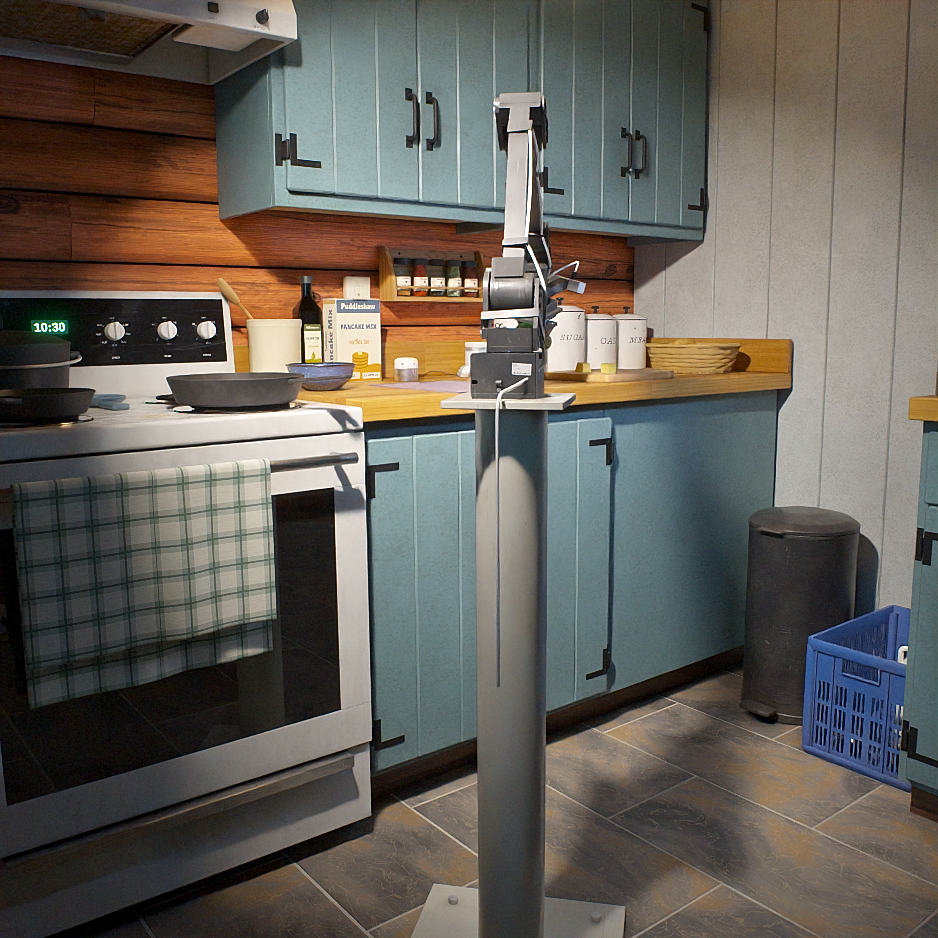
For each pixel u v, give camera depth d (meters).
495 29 2.274
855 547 2.400
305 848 1.872
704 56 2.762
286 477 1.684
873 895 1.691
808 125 2.582
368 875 1.778
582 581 2.271
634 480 2.378
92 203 2.067
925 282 2.367
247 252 2.301
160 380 2.115
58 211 2.014
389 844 1.886
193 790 1.639
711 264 2.893
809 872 1.769
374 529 1.876
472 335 2.773
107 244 2.090
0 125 1.934
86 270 2.074
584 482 2.236
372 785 2.059
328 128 2.026
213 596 1.556
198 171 2.194
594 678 2.339
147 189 2.140
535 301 1.349
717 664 2.815
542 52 2.377
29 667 1.384
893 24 2.360
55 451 1.434
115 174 2.083
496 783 1.421
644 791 2.094
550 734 2.395
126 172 2.095
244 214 2.143
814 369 2.646
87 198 2.066
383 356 2.546
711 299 2.907
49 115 1.993
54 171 2.003
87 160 2.038
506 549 1.360
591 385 2.187
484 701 1.417
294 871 1.792
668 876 1.765
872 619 2.409
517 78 2.334
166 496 1.484
